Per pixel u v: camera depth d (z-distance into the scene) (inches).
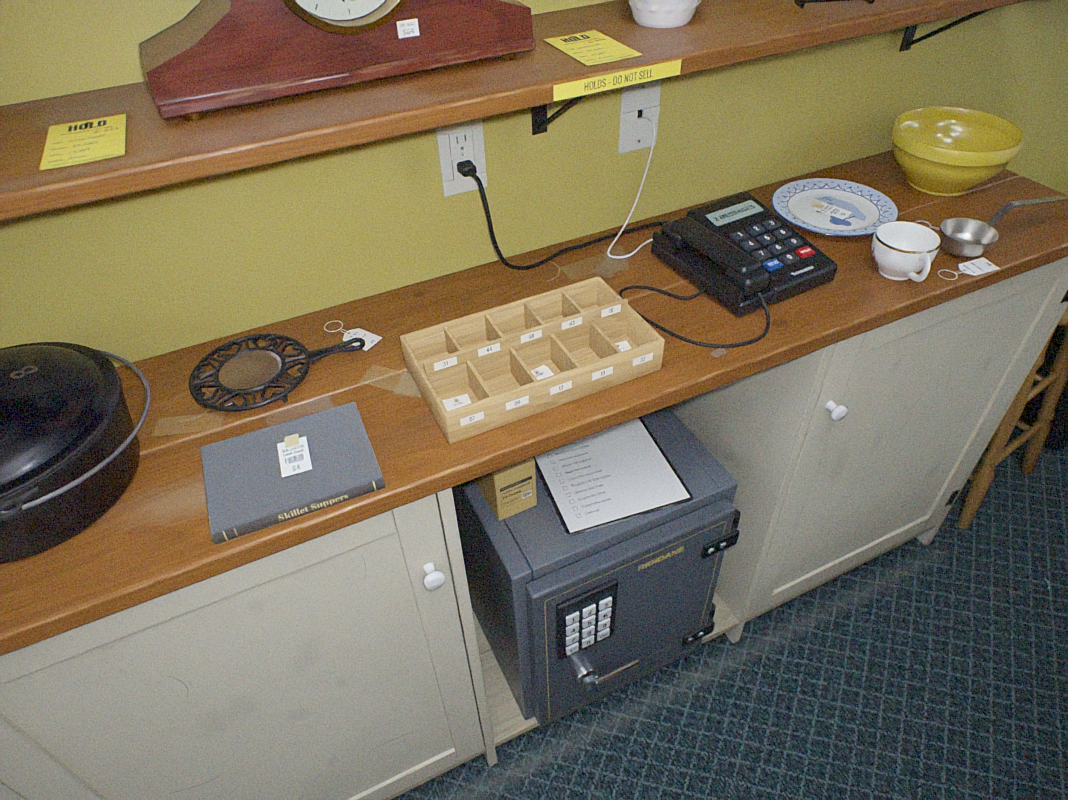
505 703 56.48
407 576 36.95
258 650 35.33
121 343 38.60
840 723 57.86
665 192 48.69
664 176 47.81
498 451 32.96
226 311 40.10
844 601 65.97
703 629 55.60
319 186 38.08
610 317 37.48
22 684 29.90
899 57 50.48
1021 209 47.62
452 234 43.43
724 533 47.55
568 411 34.75
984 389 54.16
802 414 44.35
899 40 49.52
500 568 44.27
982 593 66.07
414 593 37.68
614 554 43.89
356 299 43.27
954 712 58.18
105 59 30.68
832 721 58.00
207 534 30.00
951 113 51.02
